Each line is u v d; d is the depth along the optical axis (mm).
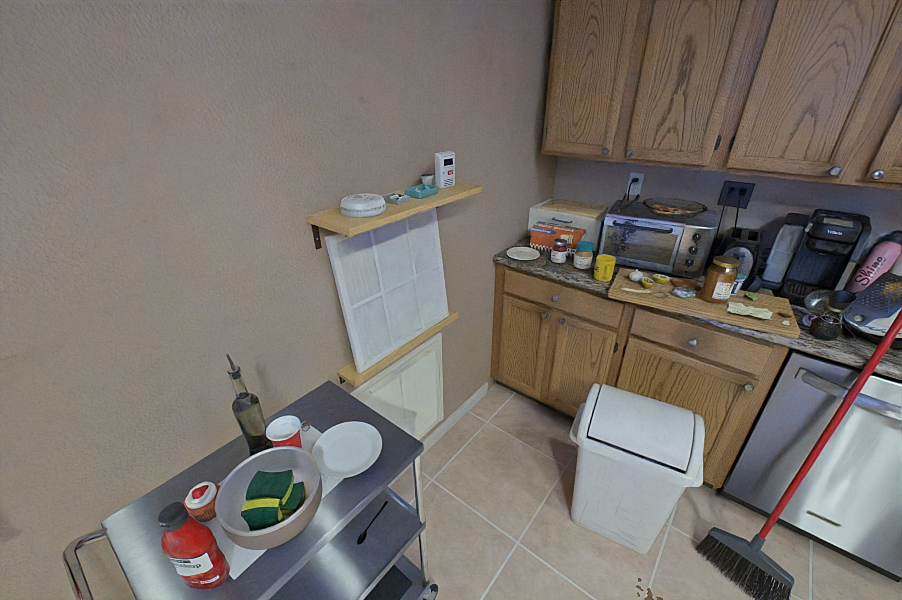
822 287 1584
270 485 880
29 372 765
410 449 1040
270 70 943
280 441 940
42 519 852
